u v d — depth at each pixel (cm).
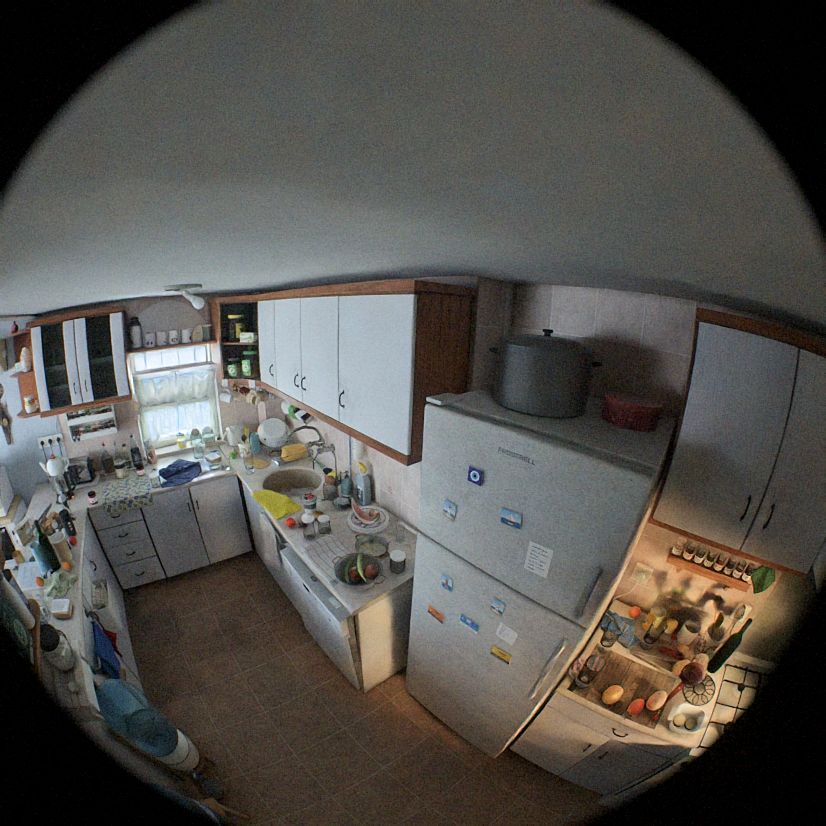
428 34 9.6
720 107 7.0
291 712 138.9
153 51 6.4
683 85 7.3
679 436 78.7
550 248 60.7
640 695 74.2
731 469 66.3
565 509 76.8
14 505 136.5
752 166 10.4
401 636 163.2
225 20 6.4
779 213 13.4
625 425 88.0
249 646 180.6
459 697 121.3
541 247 61.1
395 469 190.0
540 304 138.5
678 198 22.4
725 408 66.8
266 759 104.4
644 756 56.9
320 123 19.3
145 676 131.2
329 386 163.5
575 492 74.3
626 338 113.3
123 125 12.2
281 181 30.9
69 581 99.5
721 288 56.2
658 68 7.1
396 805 86.2
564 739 87.5
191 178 25.7
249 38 8.4
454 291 121.4
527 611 89.0
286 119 18.1
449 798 89.9
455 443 101.3
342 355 150.1
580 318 126.2
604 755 69.9
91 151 13.2
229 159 23.3
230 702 135.8
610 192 26.8
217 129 17.5
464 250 74.3
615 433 84.6
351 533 180.1
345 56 11.5
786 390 50.7
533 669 88.8
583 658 98.5
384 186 34.2
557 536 79.3
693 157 14.2
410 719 142.0
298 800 82.3
